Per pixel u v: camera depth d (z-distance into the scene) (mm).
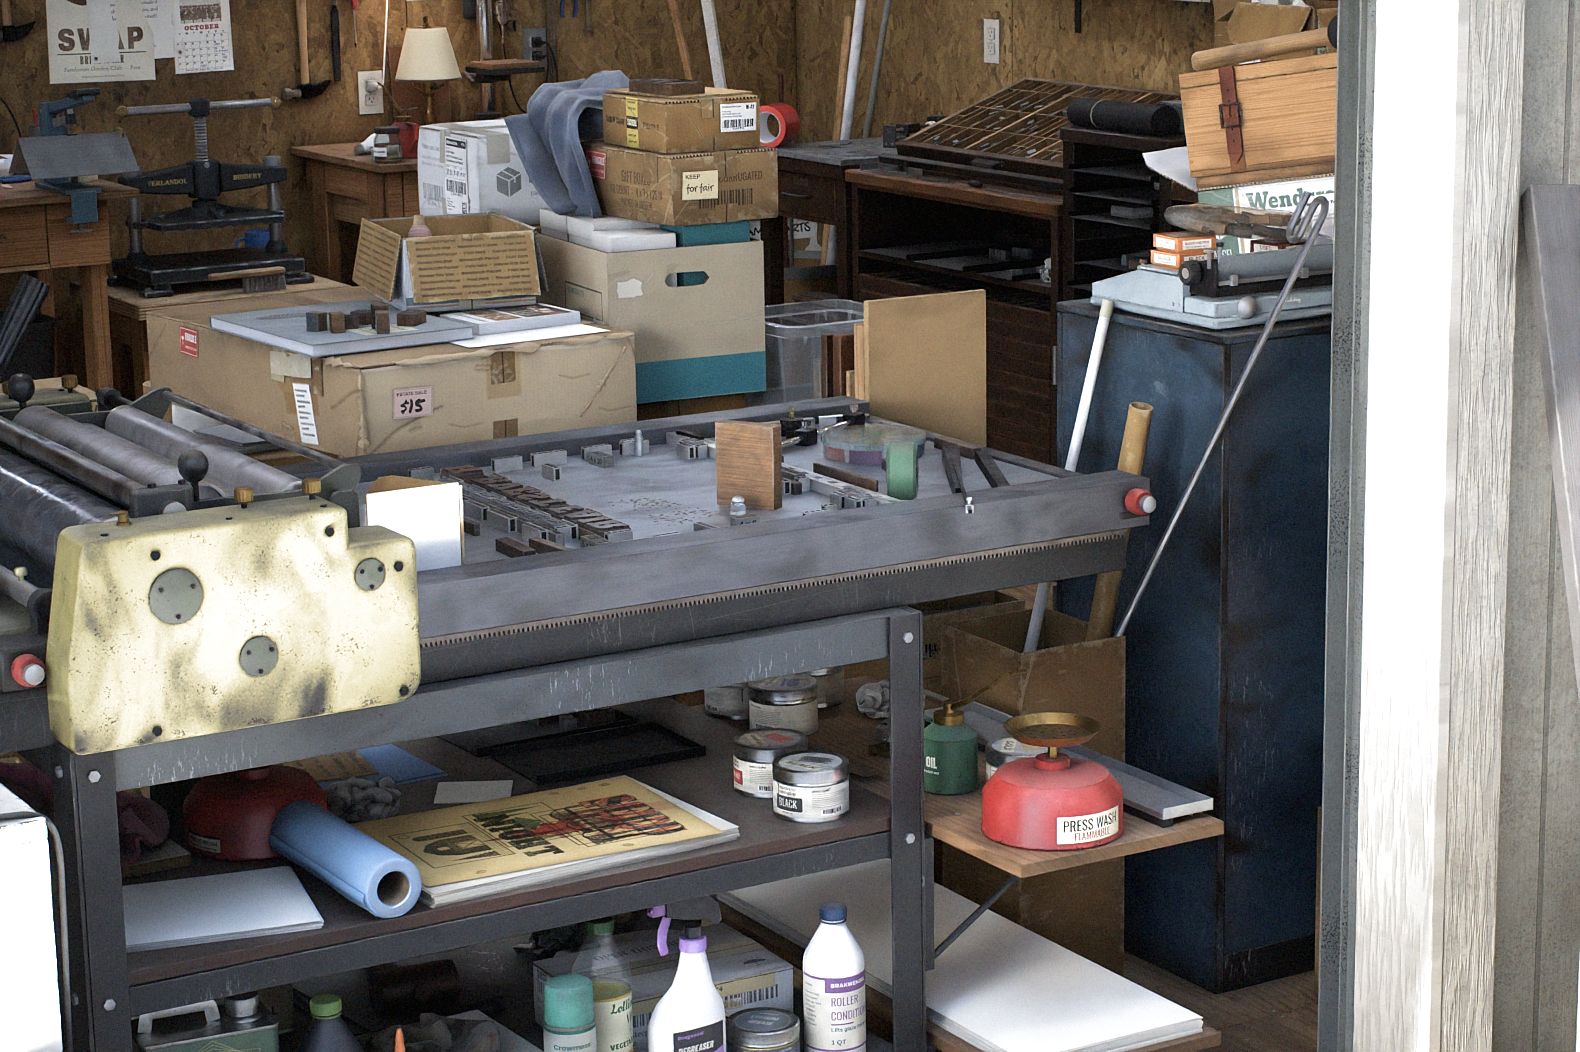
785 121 8206
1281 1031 4656
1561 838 4165
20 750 3527
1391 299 3962
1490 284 3901
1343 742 4209
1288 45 5033
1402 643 4025
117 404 4290
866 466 4433
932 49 8637
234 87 8392
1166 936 4892
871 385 4947
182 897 3827
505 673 3816
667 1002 4045
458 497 3775
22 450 3926
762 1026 4131
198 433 6256
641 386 5755
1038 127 7694
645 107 5755
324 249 8456
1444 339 3888
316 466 4380
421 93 8647
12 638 3492
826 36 9095
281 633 3508
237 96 8401
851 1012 4152
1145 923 4936
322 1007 3789
